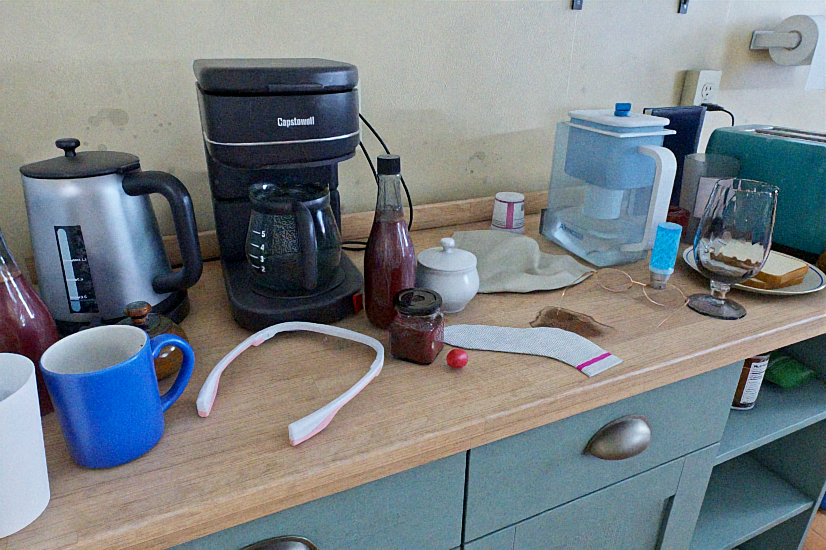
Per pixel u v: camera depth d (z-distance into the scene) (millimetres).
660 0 1099
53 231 573
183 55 785
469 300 702
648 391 647
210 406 519
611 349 629
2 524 381
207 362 596
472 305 729
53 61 725
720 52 1219
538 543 669
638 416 654
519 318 696
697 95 1189
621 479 694
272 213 632
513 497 613
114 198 586
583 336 655
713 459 778
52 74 729
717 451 775
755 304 740
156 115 799
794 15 1176
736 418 914
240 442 479
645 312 715
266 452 468
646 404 655
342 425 502
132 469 448
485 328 665
